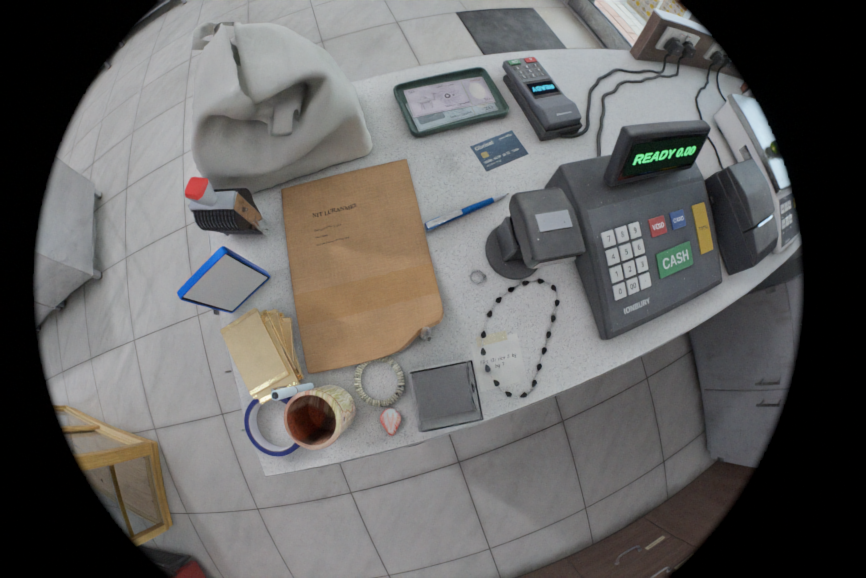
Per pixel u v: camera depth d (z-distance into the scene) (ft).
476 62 2.007
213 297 1.454
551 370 1.652
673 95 2.014
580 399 4.435
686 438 4.255
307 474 4.254
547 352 1.668
